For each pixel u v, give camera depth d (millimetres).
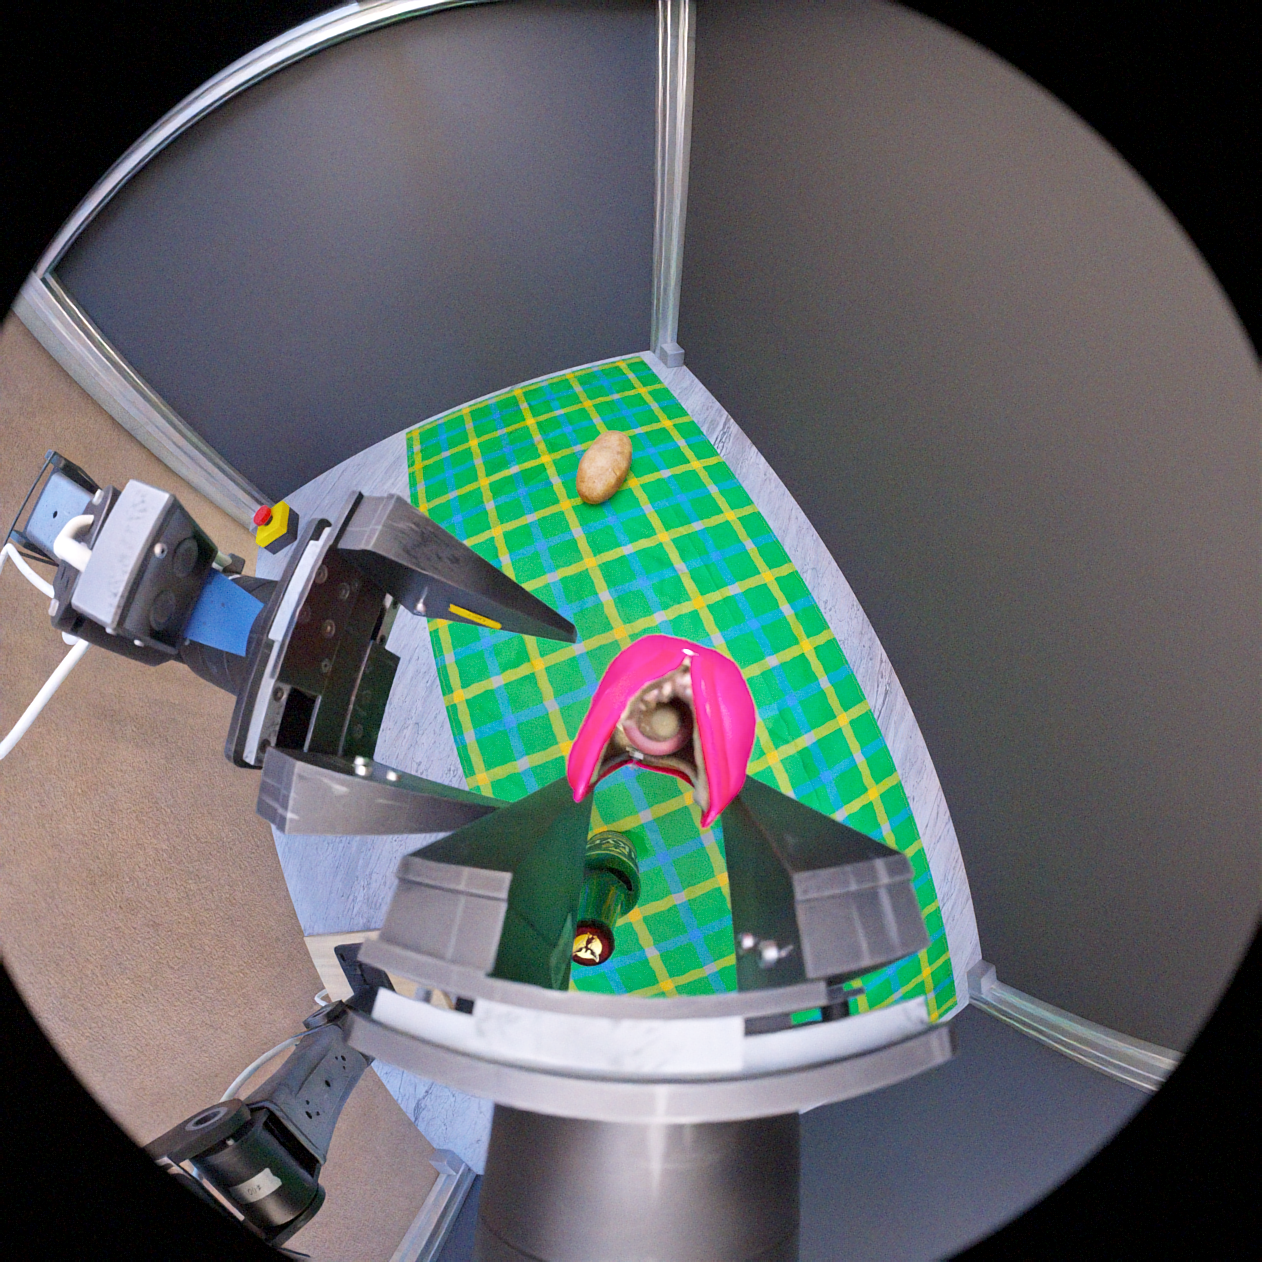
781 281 312
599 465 478
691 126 205
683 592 480
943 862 357
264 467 489
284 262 219
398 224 263
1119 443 89
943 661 348
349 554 119
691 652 102
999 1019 197
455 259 354
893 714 424
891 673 441
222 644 94
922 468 287
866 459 355
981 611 277
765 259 307
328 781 93
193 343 217
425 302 399
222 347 260
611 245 413
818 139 125
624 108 182
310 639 110
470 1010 58
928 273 159
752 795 104
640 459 550
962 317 160
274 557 531
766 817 85
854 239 194
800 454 463
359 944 325
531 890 69
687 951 349
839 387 337
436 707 444
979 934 307
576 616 474
